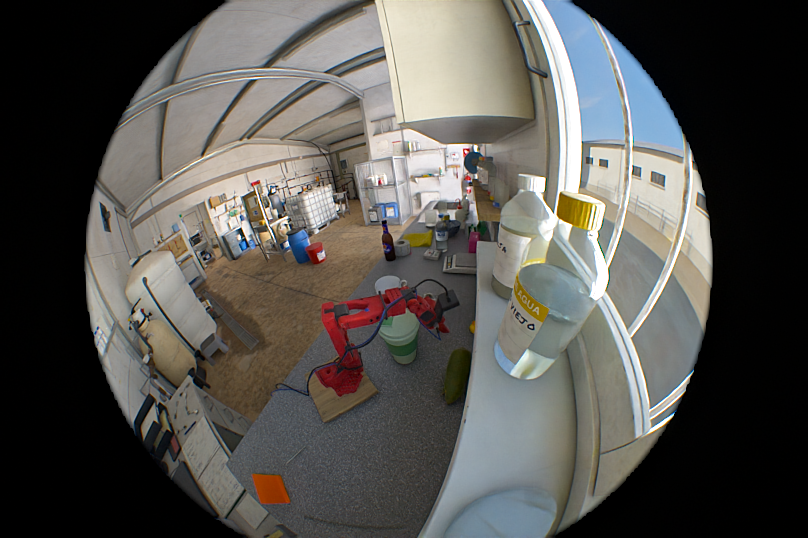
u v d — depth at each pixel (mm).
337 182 8433
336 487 177
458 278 766
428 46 199
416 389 397
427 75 246
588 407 66
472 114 270
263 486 111
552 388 114
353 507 135
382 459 247
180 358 787
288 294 2353
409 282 792
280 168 5421
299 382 426
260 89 1642
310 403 370
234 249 4005
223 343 1453
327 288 2371
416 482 193
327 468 219
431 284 759
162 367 527
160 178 1511
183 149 1537
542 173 233
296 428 301
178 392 331
